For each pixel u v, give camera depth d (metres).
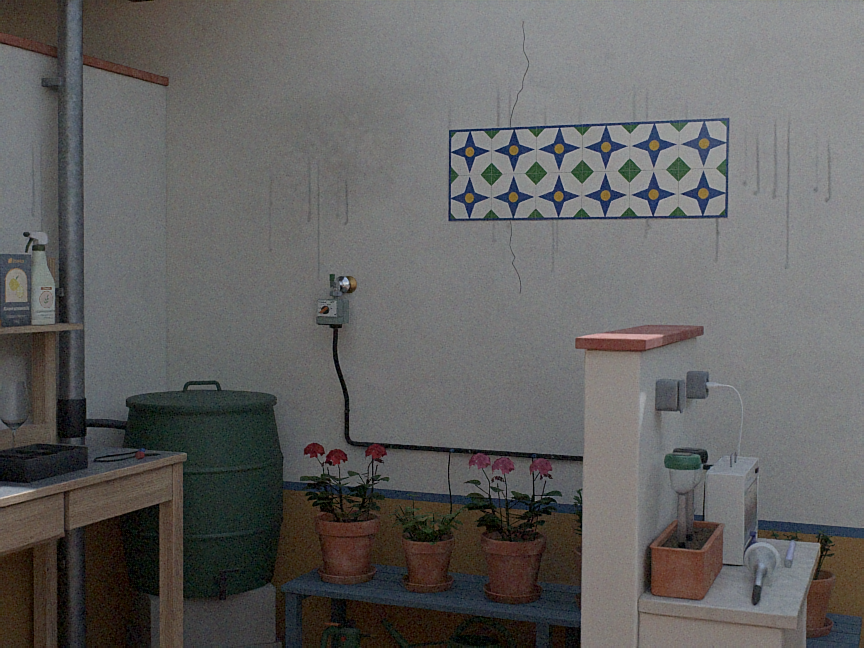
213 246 4.158
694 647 2.406
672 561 2.436
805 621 2.936
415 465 3.893
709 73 3.493
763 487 3.474
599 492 2.450
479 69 3.763
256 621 3.749
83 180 3.639
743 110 3.459
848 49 3.345
